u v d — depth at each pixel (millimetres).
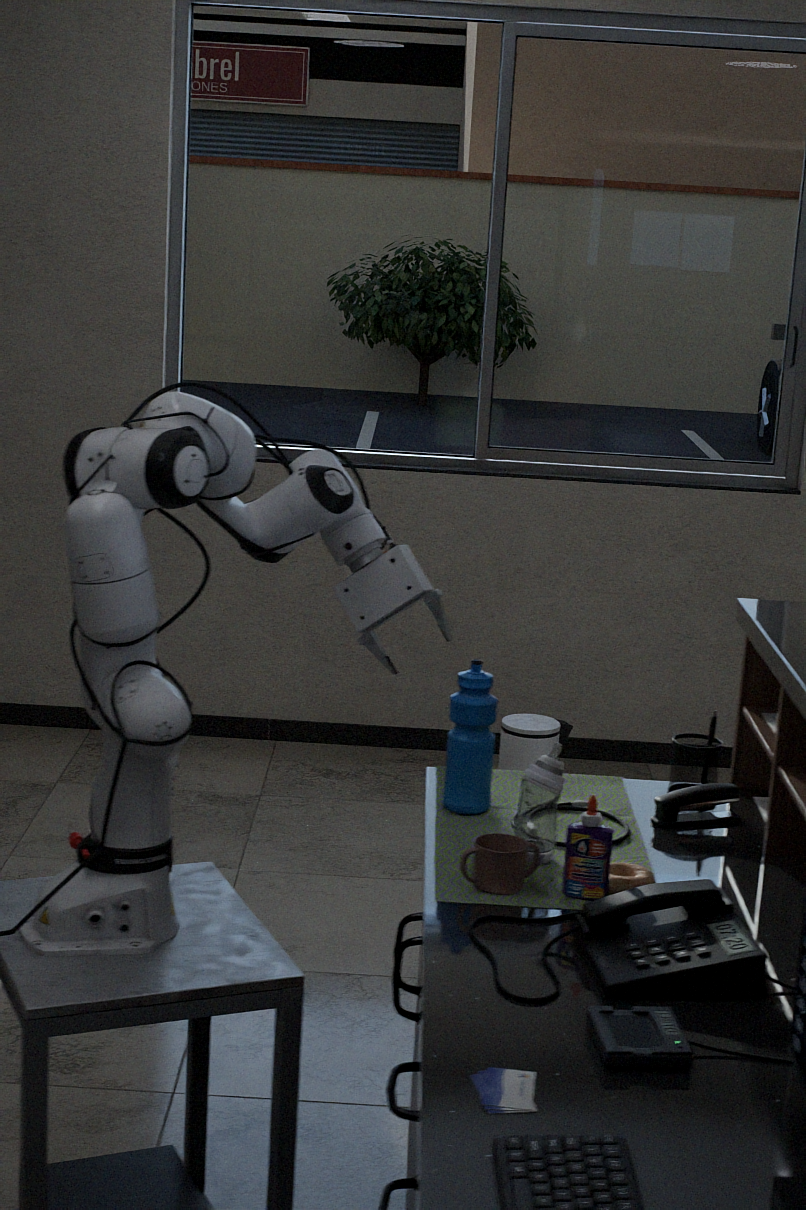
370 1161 3320
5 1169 3221
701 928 2297
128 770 2439
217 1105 3488
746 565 5653
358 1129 3430
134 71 5344
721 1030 2128
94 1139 3339
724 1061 2051
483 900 2475
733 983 2205
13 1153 3275
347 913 4451
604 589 5679
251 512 2772
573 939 2366
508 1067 2006
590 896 2493
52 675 5777
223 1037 3767
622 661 5732
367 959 4192
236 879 4629
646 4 5274
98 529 2368
